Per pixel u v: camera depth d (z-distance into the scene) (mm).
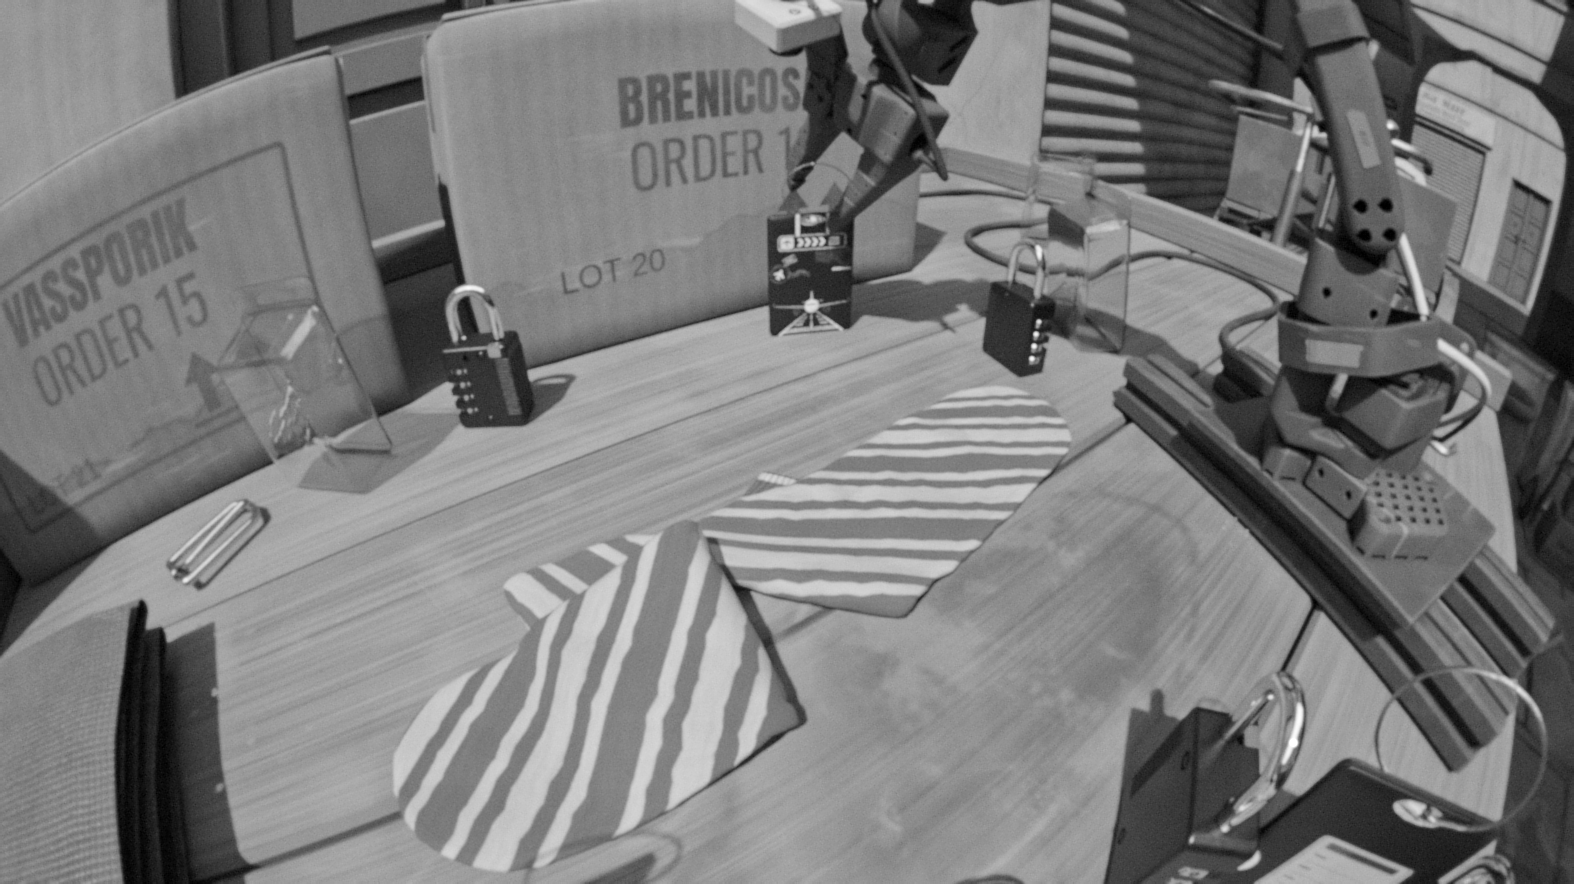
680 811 157
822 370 372
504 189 301
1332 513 196
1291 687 92
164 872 91
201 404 243
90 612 176
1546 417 2002
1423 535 161
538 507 265
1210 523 251
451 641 202
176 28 363
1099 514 259
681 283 395
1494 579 158
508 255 321
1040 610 217
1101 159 1649
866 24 251
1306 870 88
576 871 139
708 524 244
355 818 140
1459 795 113
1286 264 537
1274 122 2334
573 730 168
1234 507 251
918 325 419
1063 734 172
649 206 356
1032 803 156
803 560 223
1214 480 262
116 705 109
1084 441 308
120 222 169
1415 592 155
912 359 377
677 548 200
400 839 137
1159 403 295
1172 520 254
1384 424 167
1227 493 255
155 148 168
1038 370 361
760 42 334
